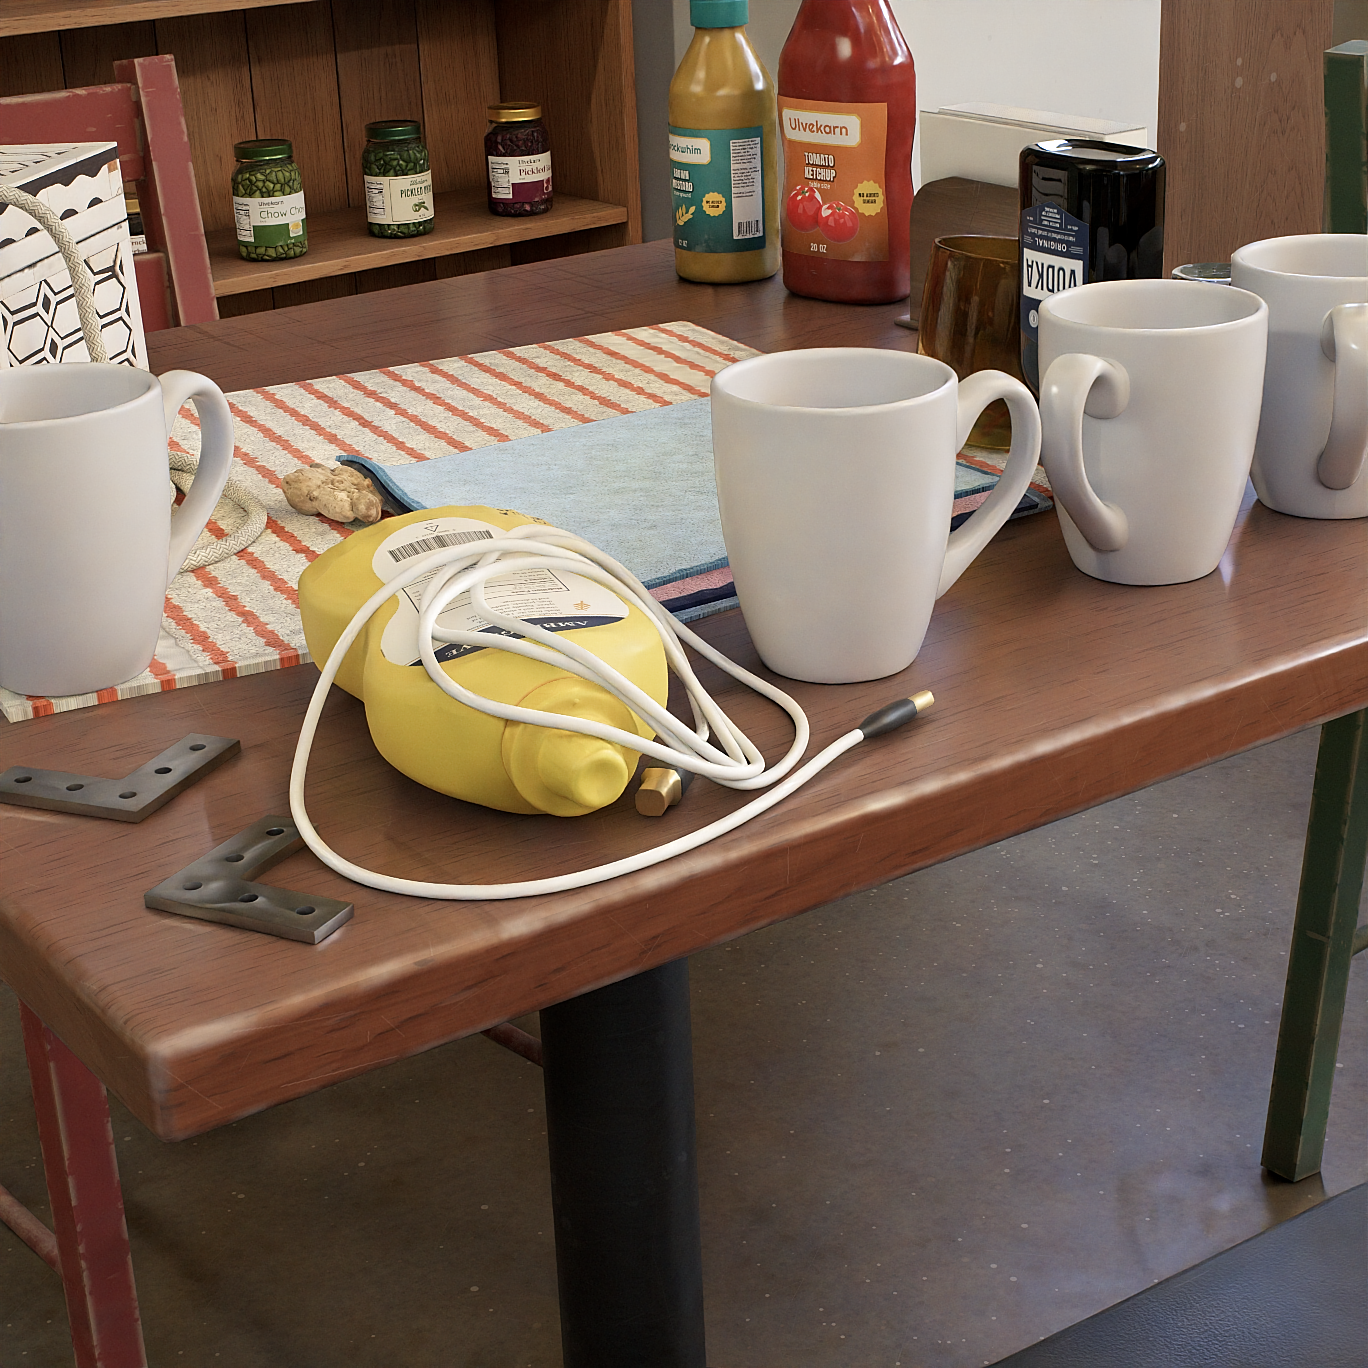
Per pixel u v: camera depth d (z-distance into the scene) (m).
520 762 0.730
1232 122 3.511
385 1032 0.683
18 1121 2.050
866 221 1.364
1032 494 1.026
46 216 1.078
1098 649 0.879
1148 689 0.842
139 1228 1.897
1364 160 1.614
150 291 1.826
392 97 3.290
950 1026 2.134
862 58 1.335
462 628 0.775
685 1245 1.260
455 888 0.712
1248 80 3.507
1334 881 1.817
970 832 0.795
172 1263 1.853
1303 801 2.531
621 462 1.072
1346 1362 0.977
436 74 3.321
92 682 0.863
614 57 3.159
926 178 1.303
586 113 3.240
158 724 0.849
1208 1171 1.911
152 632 0.875
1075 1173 1.916
